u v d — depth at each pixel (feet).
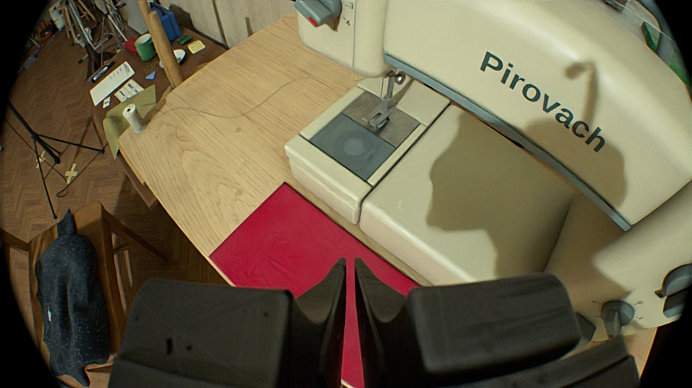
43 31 6.545
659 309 0.403
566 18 0.369
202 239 1.148
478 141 1.098
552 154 0.516
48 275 1.649
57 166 4.119
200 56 3.289
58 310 1.457
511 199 0.985
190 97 1.521
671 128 0.290
